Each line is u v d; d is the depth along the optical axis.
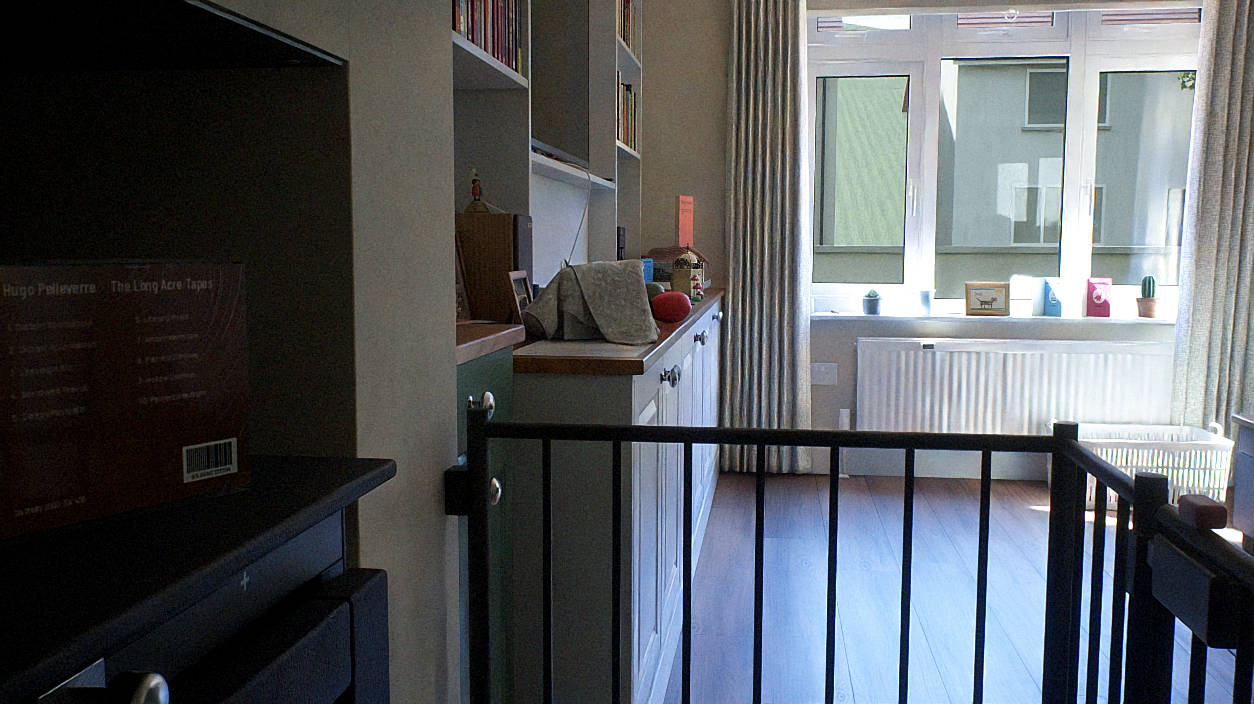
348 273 0.833
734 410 4.483
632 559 1.728
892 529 3.626
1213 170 4.097
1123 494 0.810
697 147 4.459
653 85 4.458
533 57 2.774
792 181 4.361
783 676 2.389
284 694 0.537
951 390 4.319
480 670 1.088
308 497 0.587
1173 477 3.843
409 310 0.961
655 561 2.113
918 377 4.332
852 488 4.235
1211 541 0.653
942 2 4.375
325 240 0.832
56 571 0.453
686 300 2.470
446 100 1.058
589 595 1.737
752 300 4.431
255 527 0.524
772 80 4.299
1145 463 3.849
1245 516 3.056
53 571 0.453
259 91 0.828
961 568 3.191
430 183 1.013
